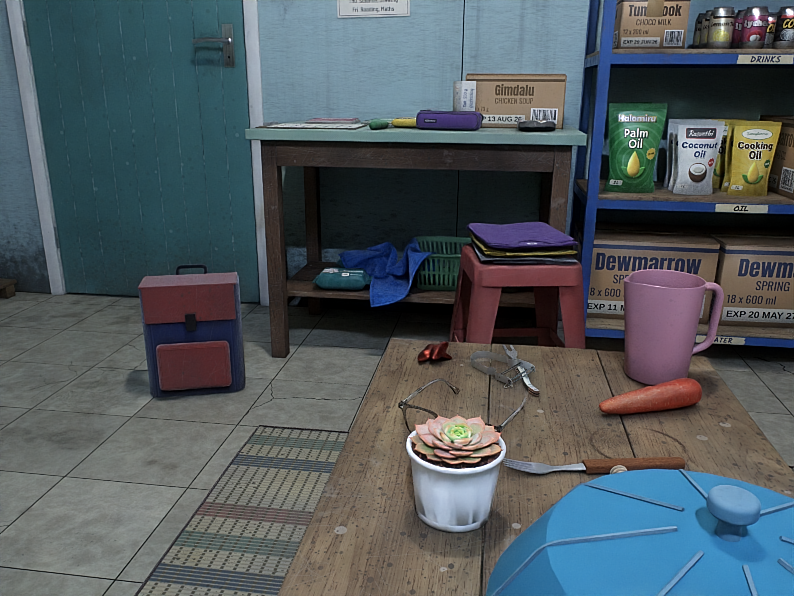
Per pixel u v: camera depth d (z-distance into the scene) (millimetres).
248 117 2566
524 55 2357
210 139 2612
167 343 1898
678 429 907
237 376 1972
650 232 2271
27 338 2398
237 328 1935
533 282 1640
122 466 1595
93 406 1892
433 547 670
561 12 2299
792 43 1896
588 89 2343
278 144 2027
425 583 622
